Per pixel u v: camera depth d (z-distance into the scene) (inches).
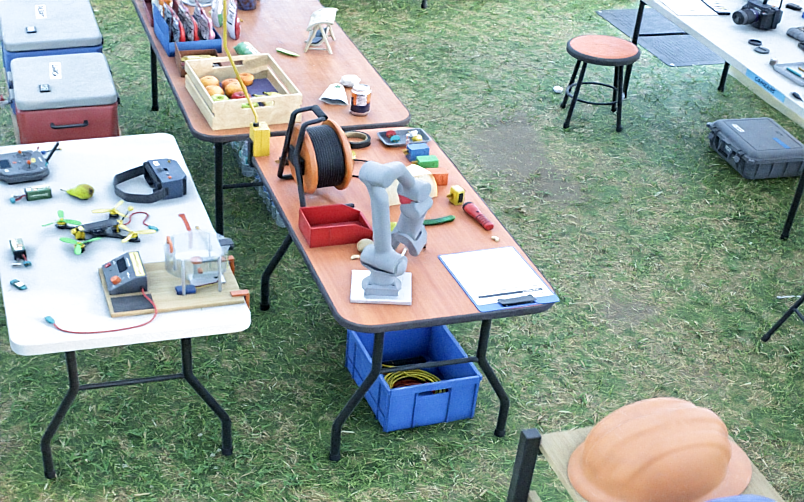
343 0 293.34
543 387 171.68
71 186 157.55
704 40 215.09
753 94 261.25
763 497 69.33
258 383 168.82
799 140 243.53
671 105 253.55
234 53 196.19
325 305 185.52
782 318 181.76
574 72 242.63
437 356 172.80
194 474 152.63
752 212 217.30
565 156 231.07
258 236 200.93
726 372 176.85
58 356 170.39
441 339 170.18
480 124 240.40
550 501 151.51
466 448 159.91
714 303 191.93
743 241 208.56
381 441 159.50
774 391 173.59
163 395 165.35
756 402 171.24
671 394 171.83
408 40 273.61
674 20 223.26
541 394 170.33
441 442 160.11
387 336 171.47
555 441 79.63
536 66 266.25
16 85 188.23
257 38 201.91
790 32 217.02
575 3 301.25
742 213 216.77
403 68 261.10
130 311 134.21
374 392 162.87
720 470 74.50
